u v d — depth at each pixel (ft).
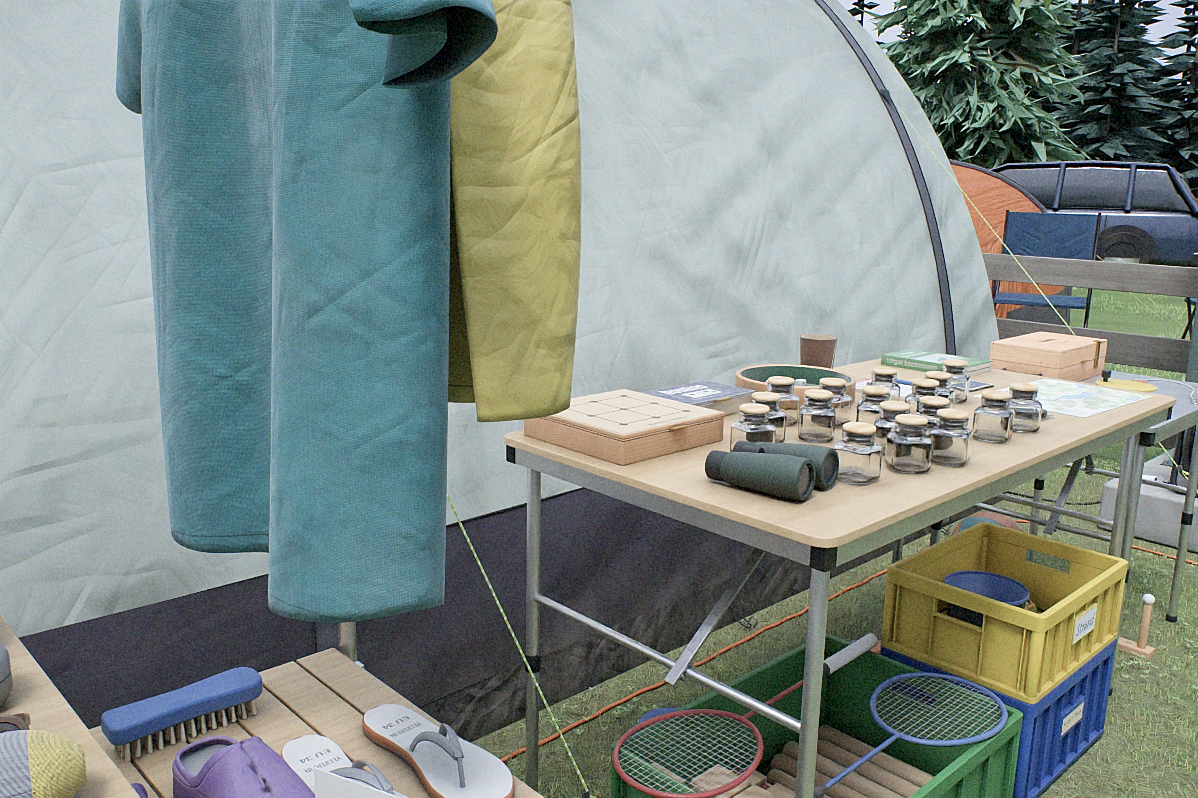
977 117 60.023
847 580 9.057
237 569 5.118
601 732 6.473
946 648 5.903
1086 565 6.452
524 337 2.478
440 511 2.455
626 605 7.213
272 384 2.496
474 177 2.356
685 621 7.707
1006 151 60.387
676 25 8.712
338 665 3.899
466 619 6.172
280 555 2.544
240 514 3.007
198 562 4.989
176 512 3.051
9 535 4.442
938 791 4.805
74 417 4.627
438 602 2.516
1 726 1.996
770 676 5.935
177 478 3.022
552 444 4.806
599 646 7.057
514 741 6.348
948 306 10.223
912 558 6.251
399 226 2.237
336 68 2.221
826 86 9.750
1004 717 5.327
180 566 4.934
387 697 3.667
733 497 4.051
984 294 10.806
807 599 8.623
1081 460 7.345
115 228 4.855
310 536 2.480
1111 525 6.465
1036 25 64.709
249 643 5.184
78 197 4.777
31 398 4.524
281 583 2.558
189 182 2.828
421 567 2.431
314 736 3.321
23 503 4.475
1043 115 58.914
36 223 4.644
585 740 6.376
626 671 7.285
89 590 4.668
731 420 5.371
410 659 5.902
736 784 4.700
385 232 2.250
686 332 7.616
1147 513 10.175
